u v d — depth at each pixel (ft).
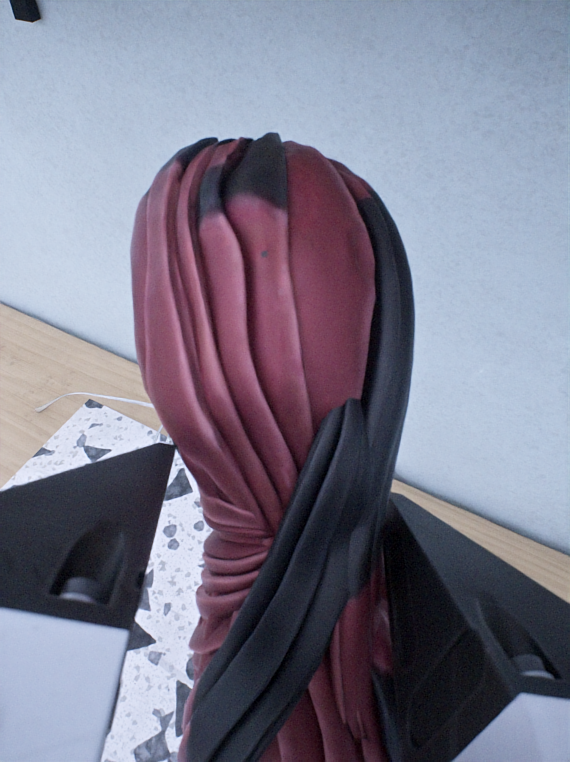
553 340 1.081
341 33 0.890
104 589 0.259
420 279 1.140
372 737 0.368
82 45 1.158
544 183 0.892
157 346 0.371
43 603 0.222
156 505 0.325
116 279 1.688
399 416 0.381
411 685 0.332
